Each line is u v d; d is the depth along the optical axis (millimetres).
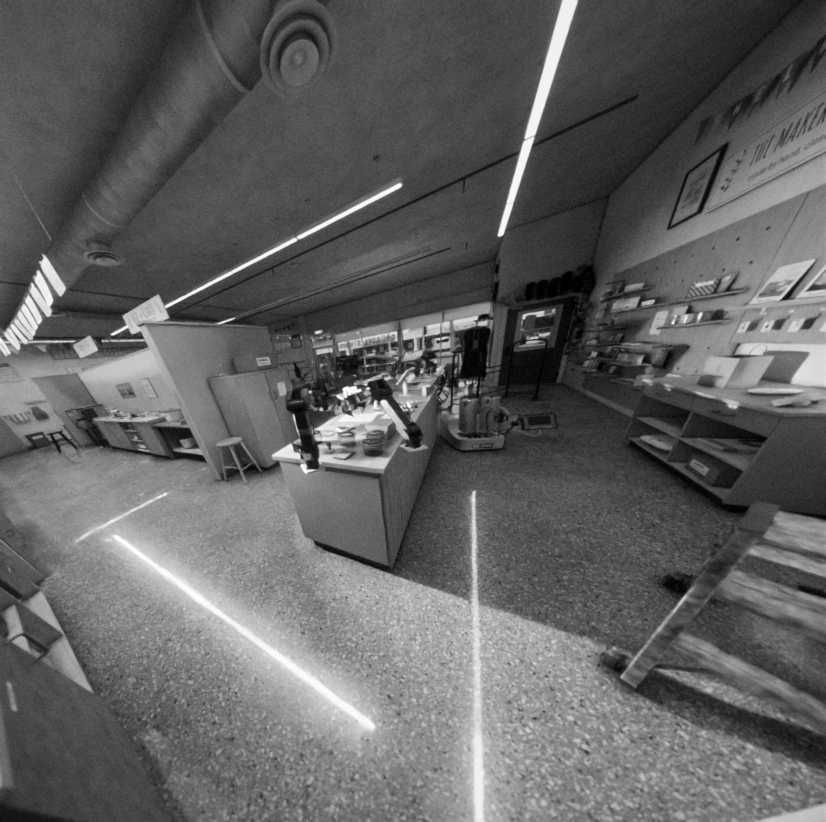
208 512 2169
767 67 1659
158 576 1532
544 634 949
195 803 692
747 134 1755
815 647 805
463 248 4797
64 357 7142
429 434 2304
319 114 1744
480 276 6097
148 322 2052
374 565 1364
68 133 1613
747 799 580
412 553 1412
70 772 483
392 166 2349
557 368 4782
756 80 1722
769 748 640
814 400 1131
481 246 4840
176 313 6230
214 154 1930
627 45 1605
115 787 556
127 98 1470
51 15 1109
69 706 666
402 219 3353
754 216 1615
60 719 589
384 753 727
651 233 2654
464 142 2195
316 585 1304
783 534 594
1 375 6197
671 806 586
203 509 2232
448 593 1158
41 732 505
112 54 1268
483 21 1367
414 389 2582
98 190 1833
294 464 1251
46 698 610
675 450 1715
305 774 712
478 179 2746
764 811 564
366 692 864
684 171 2279
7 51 1200
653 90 1966
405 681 876
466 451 2569
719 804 579
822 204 1298
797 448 1135
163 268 3700
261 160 2053
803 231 1366
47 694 627
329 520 1340
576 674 828
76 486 3305
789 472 1181
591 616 983
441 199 3023
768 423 1173
